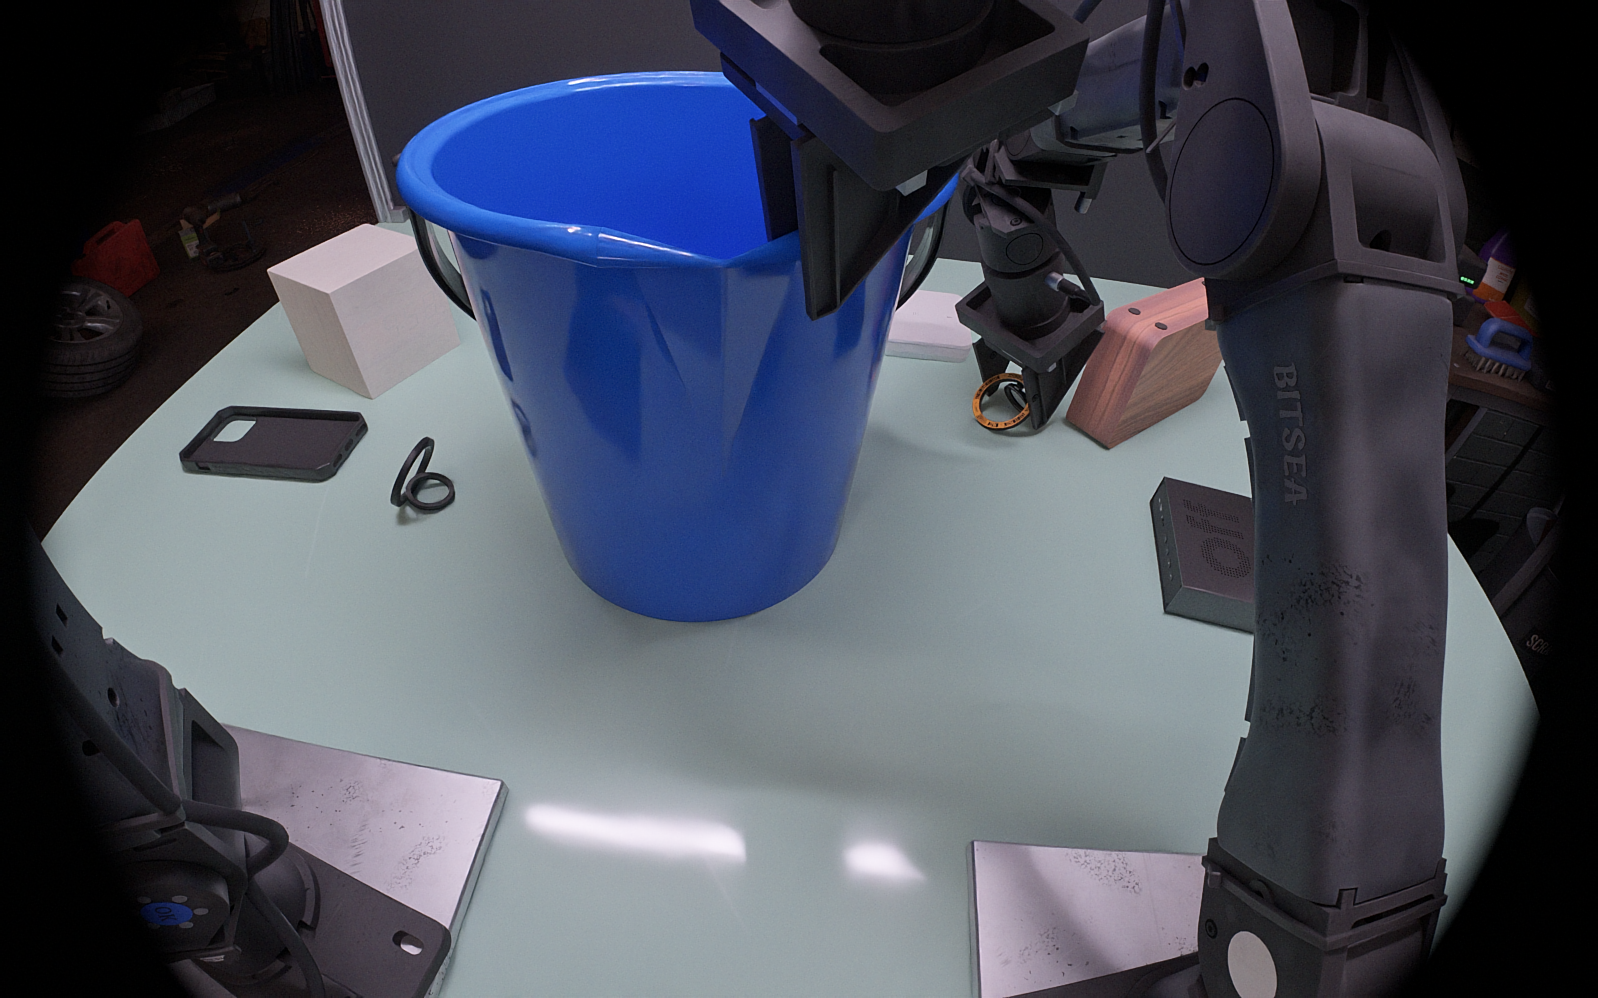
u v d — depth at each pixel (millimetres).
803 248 227
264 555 451
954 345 660
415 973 267
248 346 637
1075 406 596
